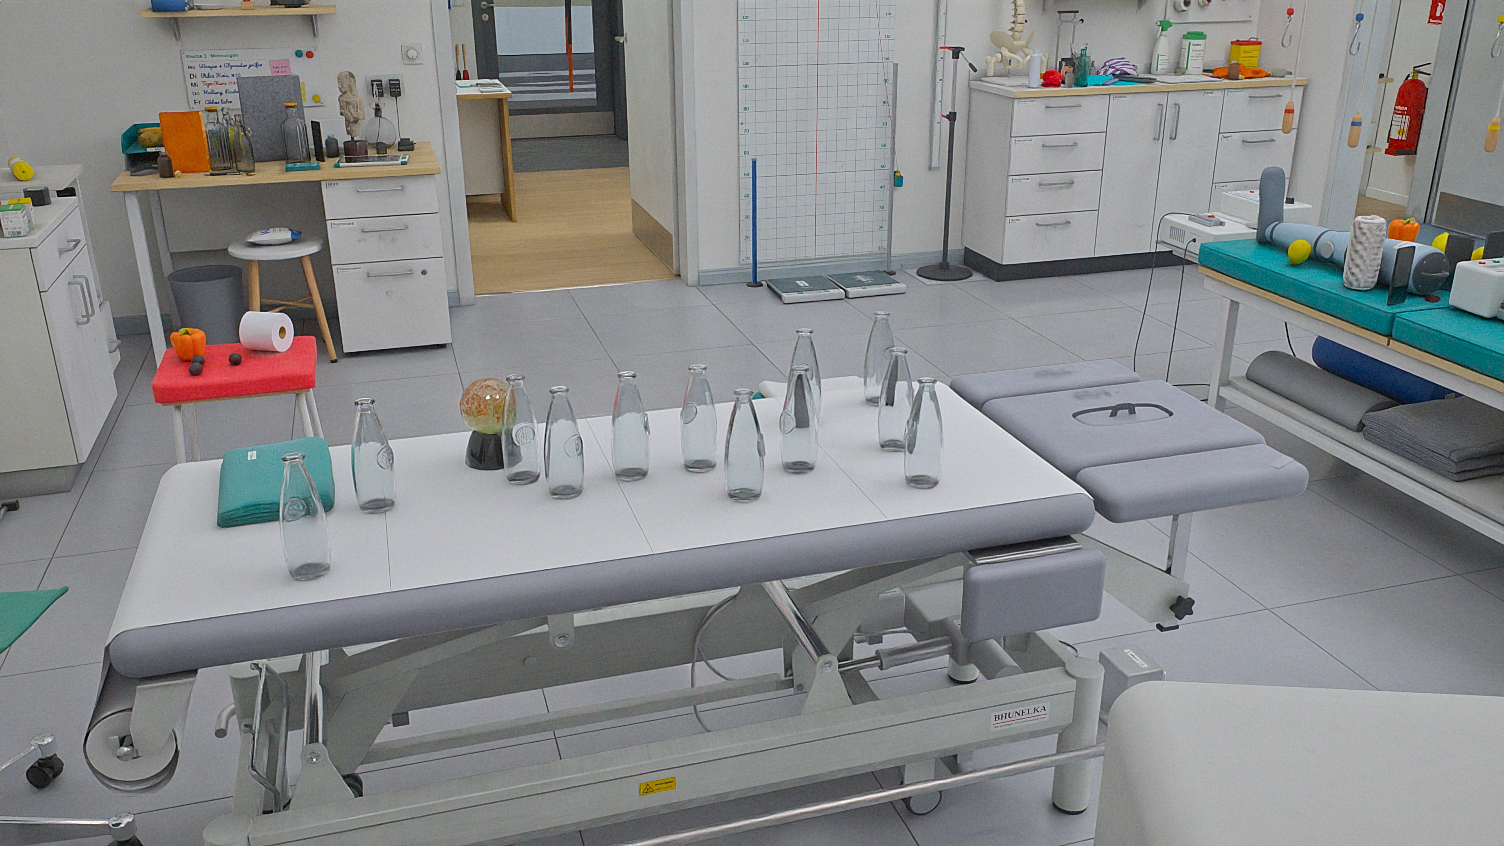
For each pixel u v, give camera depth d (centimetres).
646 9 602.6
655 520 196.4
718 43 555.5
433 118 531.2
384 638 175.5
